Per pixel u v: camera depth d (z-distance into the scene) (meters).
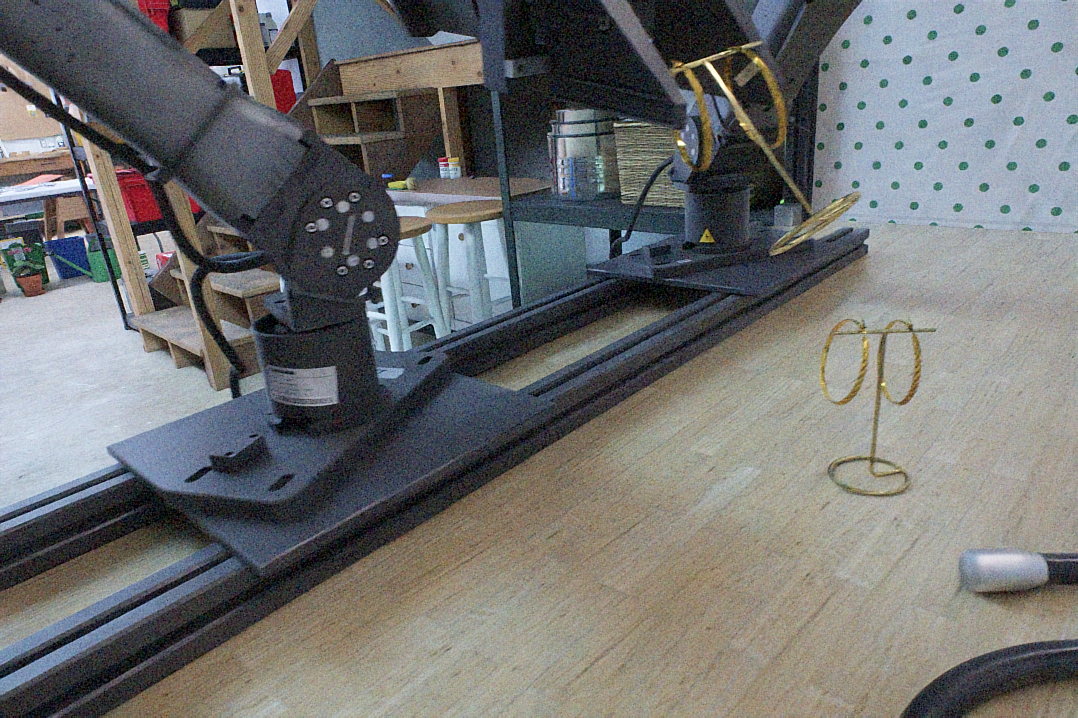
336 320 0.358
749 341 0.581
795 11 0.482
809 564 0.316
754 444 0.421
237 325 3.350
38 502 0.369
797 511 0.355
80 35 0.282
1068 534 0.320
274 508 0.318
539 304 0.628
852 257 0.769
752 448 0.417
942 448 0.399
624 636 0.285
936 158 0.883
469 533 0.361
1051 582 0.284
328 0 4.131
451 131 3.715
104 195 3.471
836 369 0.513
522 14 0.311
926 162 0.891
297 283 0.343
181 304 3.820
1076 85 0.770
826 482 0.377
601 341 0.611
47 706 0.258
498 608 0.307
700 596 0.303
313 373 0.369
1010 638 0.267
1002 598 0.287
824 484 0.375
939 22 0.835
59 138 8.441
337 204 0.344
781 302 0.654
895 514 0.345
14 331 4.346
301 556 0.321
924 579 0.301
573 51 0.306
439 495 0.377
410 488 0.342
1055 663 0.242
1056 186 0.810
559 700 0.258
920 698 0.232
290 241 0.345
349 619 0.309
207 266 0.362
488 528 0.364
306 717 0.261
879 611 0.286
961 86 0.841
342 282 0.355
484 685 0.268
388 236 0.362
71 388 3.300
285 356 0.365
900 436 0.415
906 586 0.298
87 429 2.834
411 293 3.422
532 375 0.552
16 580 0.351
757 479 0.385
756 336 0.590
